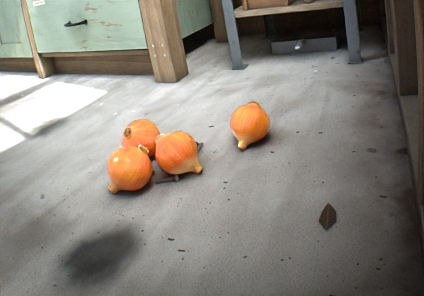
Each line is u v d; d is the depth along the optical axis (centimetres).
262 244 36.6
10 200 47.8
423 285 25.6
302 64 106.1
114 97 100.2
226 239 38.3
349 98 75.3
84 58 131.8
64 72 138.5
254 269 32.7
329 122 65.9
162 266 34.2
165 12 106.0
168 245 37.9
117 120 82.0
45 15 125.5
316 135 61.8
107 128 77.6
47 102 101.5
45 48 129.1
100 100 98.7
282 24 157.7
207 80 105.2
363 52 107.0
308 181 48.2
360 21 135.4
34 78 135.8
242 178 51.8
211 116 78.1
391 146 52.8
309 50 118.6
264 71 105.5
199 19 144.8
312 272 31.0
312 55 113.8
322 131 62.9
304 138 61.5
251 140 60.5
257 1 109.6
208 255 35.7
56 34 124.8
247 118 60.4
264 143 62.2
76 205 47.2
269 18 152.6
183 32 131.1
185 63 113.7
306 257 33.4
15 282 29.6
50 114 90.2
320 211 41.0
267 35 152.3
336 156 53.6
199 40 169.0
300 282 29.9
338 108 71.4
